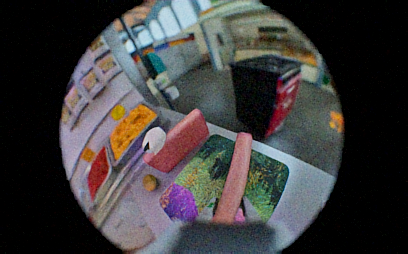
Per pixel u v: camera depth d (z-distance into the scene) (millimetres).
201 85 2917
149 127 349
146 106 426
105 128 359
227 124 1480
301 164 138
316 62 833
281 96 568
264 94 688
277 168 163
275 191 135
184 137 232
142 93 478
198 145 286
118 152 288
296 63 492
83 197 173
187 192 202
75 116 168
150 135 200
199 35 4245
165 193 213
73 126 166
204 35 2330
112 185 246
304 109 1061
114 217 227
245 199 98
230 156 229
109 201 227
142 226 380
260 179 166
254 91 780
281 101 623
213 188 191
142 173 283
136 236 367
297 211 82
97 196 176
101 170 258
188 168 245
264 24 1797
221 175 206
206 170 226
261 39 2461
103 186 218
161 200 201
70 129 152
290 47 1322
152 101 551
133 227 338
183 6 2435
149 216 174
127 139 307
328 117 695
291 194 114
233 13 1812
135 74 393
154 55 510
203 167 234
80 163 232
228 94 2043
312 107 991
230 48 3637
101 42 126
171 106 890
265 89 643
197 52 5319
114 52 234
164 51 3773
